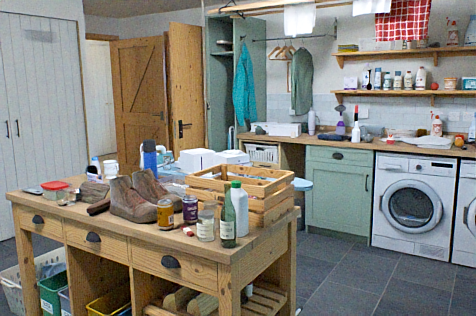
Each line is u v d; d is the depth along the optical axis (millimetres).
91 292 2083
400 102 3664
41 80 3850
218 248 1399
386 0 2711
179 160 2552
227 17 3919
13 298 2491
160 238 1522
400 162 3170
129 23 5400
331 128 4050
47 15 3807
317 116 4130
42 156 3924
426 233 3154
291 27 3214
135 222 1658
